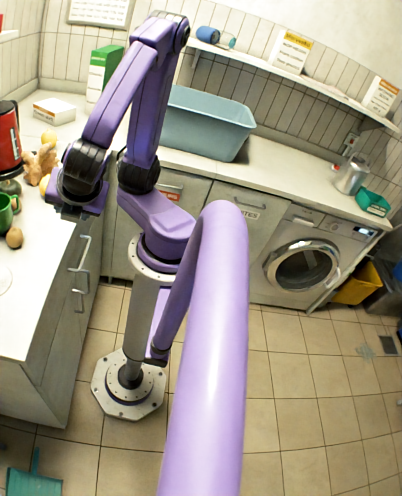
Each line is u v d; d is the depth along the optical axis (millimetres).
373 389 1683
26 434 1029
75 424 1137
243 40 1224
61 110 1069
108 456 1084
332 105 1457
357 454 1334
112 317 1575
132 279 1658
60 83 1345
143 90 437
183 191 1222
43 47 1189
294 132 1600
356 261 1585
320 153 1680
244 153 1369
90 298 1355
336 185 1426
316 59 1268
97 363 1327
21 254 633
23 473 903
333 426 1441
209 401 103
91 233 1064
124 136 1164
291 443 1327
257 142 1534
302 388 1577
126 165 564
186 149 1190
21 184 795
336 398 1578
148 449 1156
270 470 1204
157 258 602
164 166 1125
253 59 1152
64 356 891
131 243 644
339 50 1214
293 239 1484
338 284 1894
